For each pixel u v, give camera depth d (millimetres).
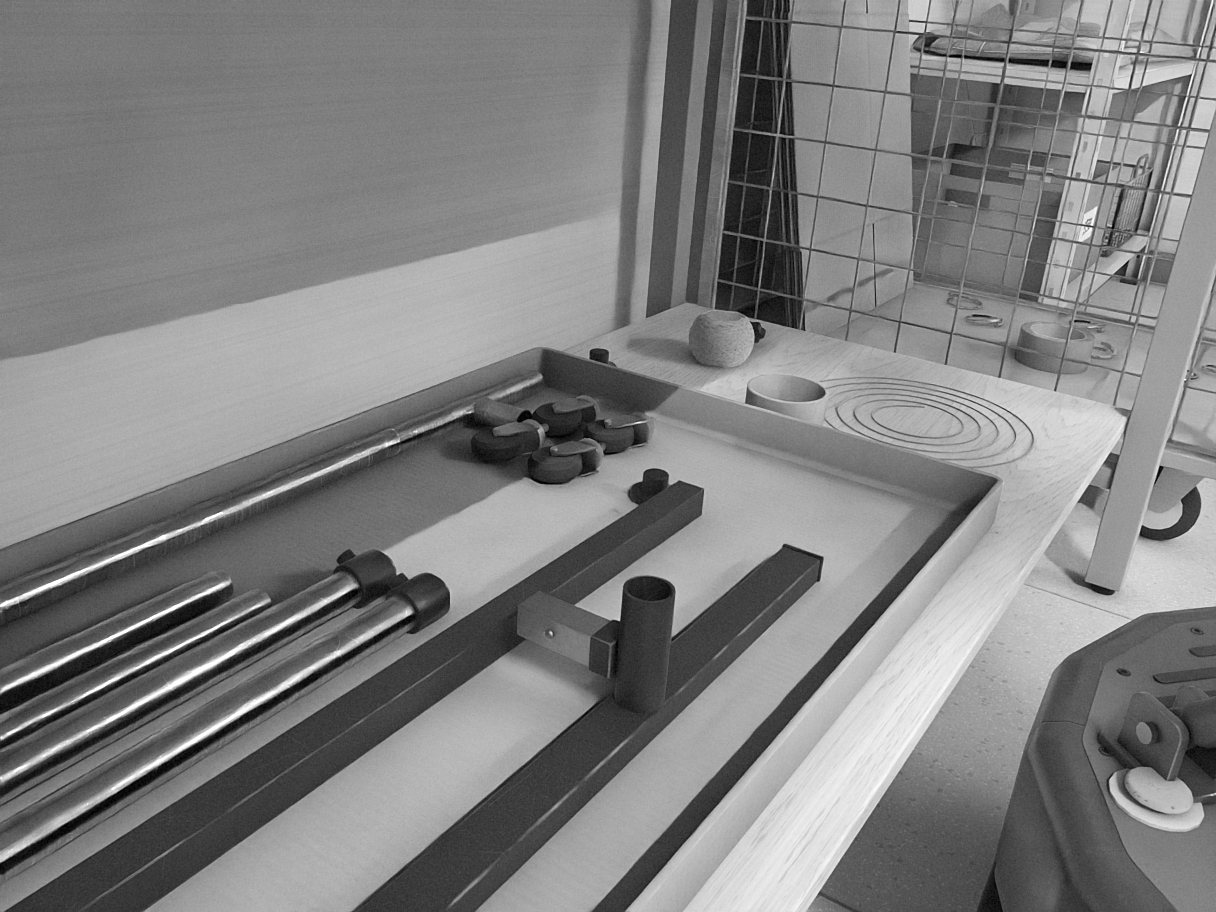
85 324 875
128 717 608
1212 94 2580
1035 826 609
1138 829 567
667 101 1408
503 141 1242
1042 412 1217
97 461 918
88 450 908
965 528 845
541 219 1343
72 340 869
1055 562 1364
